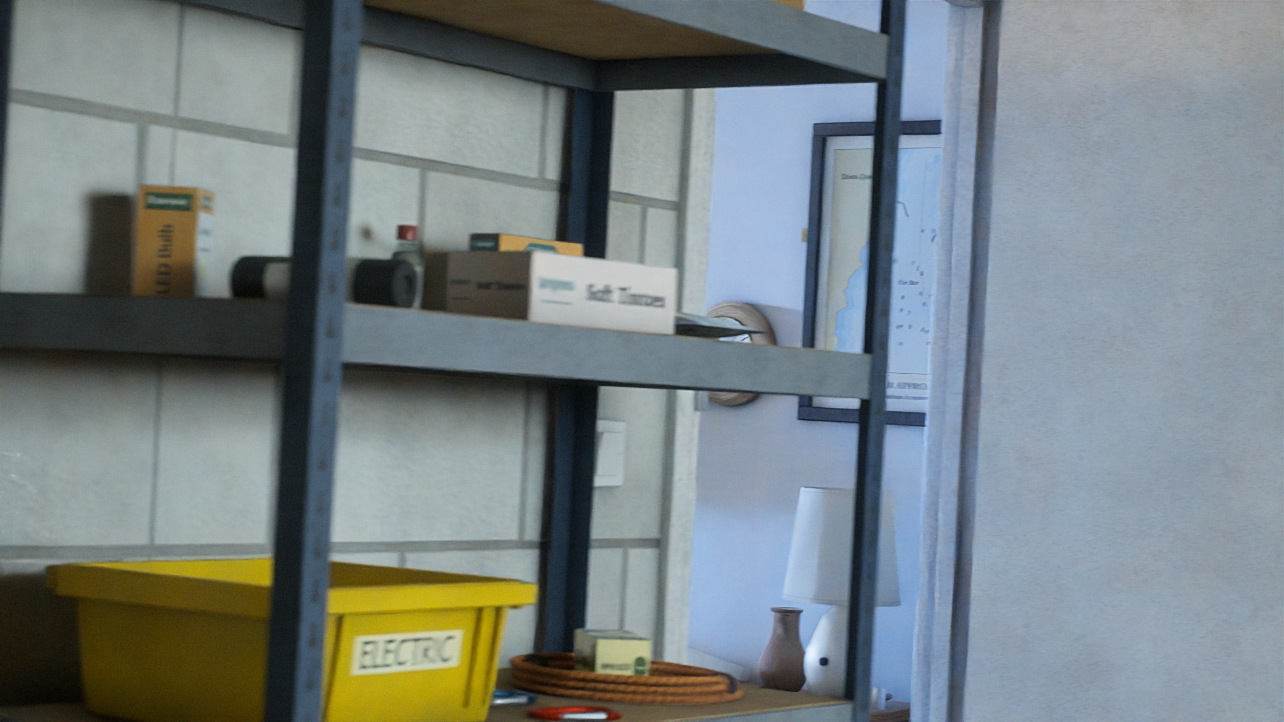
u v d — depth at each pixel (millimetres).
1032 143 4179
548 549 3305
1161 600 4025
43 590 2623
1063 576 4116
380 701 2463
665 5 2657
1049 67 4168
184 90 2758
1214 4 4021
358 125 2983
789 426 4949
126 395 2706
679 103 3503
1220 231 4000
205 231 2637
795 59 3122
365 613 2427
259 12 2798
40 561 2619
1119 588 4064
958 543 4266
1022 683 4146
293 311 2261
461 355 2411
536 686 2908
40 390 2611
